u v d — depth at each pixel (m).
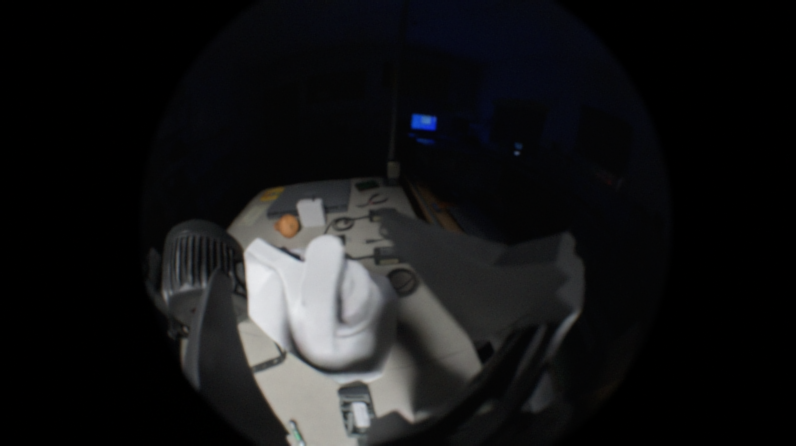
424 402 0.144
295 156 4.278
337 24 0.861
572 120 0.951
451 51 1.841
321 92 2.167
